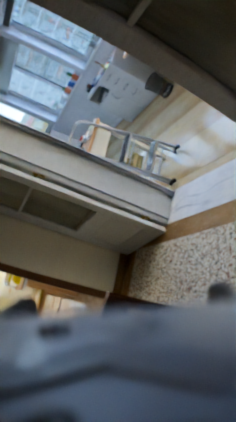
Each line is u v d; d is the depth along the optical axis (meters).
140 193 2.228
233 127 1.924
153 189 2.303
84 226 2.314
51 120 5.071
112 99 3.752
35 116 5.033
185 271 1.879
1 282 5.446
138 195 2.213
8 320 0.054
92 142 2.343
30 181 1.851
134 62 3.398
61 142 1.993
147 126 3.496
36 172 1.875
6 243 2.233
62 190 1.932
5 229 2.258
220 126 2.075
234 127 1.914
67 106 4.634
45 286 3.431
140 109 3.900
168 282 2.004
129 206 2.161
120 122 4.727
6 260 2.198
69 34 3.287
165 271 2.087
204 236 1.830
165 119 3.066
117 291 2.584
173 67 0.823
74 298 3.690
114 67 3.223
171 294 1.922
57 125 5.186
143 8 0.650
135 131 3.846
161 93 3.463
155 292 2.103
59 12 0.712
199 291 1.686
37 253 2.336
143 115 3.784
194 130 2.414
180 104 2.849
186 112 2.666
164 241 2.247
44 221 2.317
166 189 2.350
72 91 4.256
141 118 3.815
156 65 0.835
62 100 4.761
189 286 1.786
